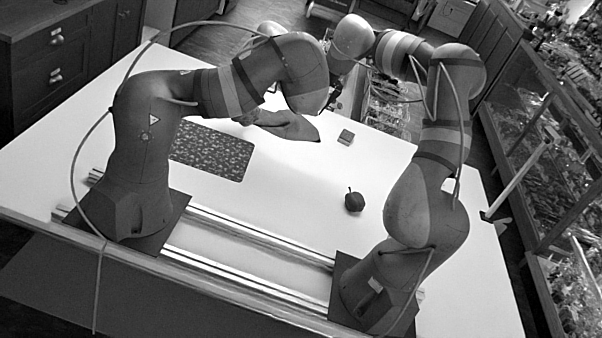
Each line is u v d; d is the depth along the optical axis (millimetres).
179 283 1342
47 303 1653
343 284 1382
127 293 1797
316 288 1426
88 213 1240
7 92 1922
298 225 1624
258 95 1138
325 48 3775
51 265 1776
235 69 1124
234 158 1798
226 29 4744
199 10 4156
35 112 2158
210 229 1469
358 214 1789
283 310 1320
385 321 1263
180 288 1898
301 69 1124
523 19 4876
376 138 2324
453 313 1541
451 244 1159
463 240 1178
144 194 1235
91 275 1804
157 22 3640
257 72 1116
